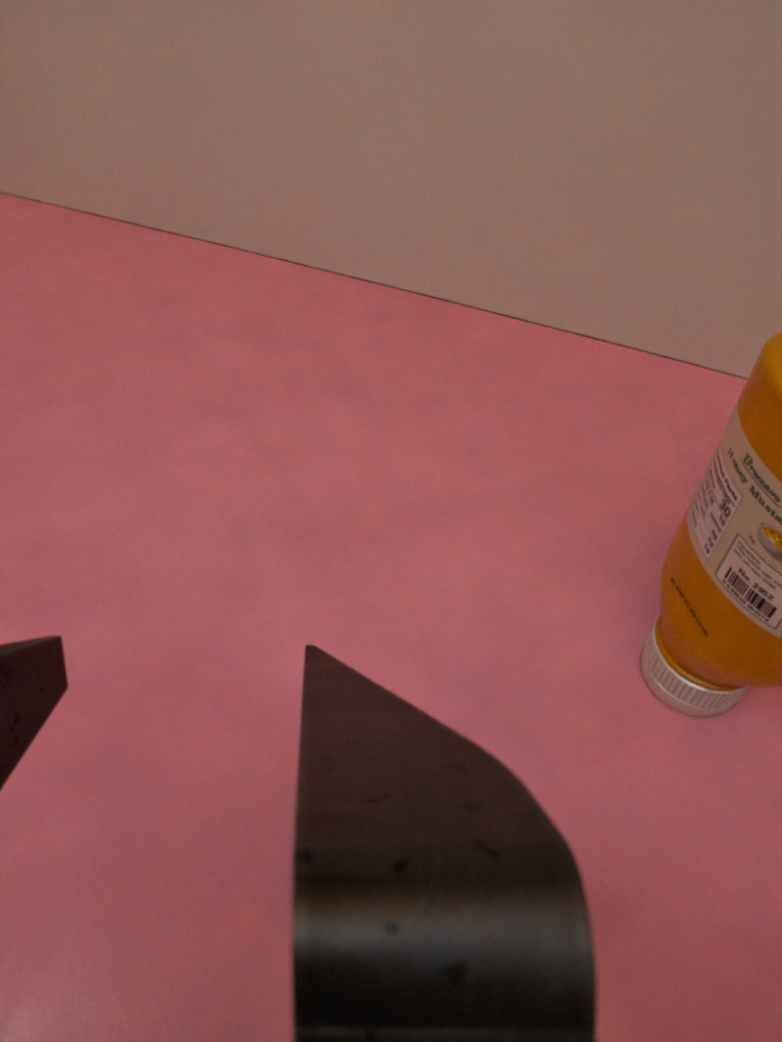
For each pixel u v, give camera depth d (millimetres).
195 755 328
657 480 450
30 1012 261
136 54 533
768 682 291
